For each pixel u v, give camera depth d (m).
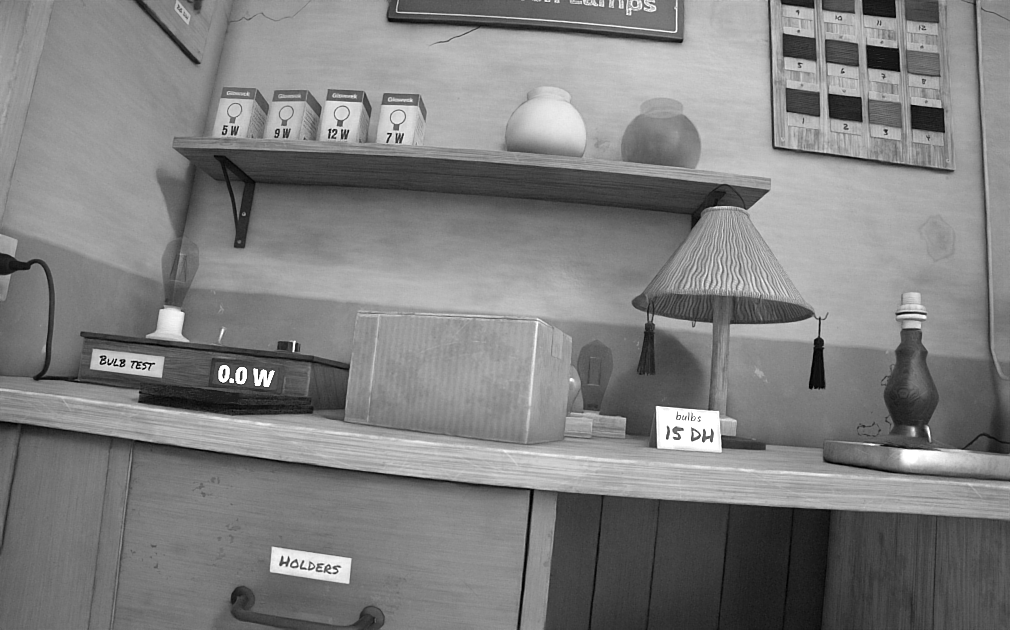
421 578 0.474
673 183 0.976
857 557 0.901
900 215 1.108
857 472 0.490
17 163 0.728
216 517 0.486
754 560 0.999
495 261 1.121
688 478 0.463
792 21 1.157
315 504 0.485
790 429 1.062
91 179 0.869
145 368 0.795
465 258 1.123
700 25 1.174
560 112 0.989
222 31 1.191
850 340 1.079
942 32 1.144
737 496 0.460
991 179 1.111
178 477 0.491
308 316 1.119
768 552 1.000
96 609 0.478
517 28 1.184
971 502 0.452
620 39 1.174
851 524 0.932
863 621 0.860
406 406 0.589
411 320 0.602
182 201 1.132
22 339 0.765
